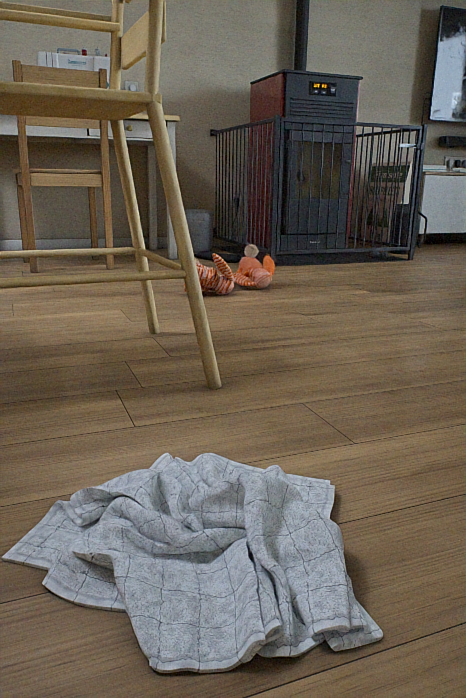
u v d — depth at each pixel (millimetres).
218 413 1051
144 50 1123
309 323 1735
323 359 1383
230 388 1179
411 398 1140
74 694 473
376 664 508
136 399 1111
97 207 3394
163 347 1460
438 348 1492
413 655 518
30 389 1155
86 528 691
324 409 1078
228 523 644
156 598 553
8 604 572
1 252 1347
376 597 590
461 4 3913
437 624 555
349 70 3744
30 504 748
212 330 1635
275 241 2863
